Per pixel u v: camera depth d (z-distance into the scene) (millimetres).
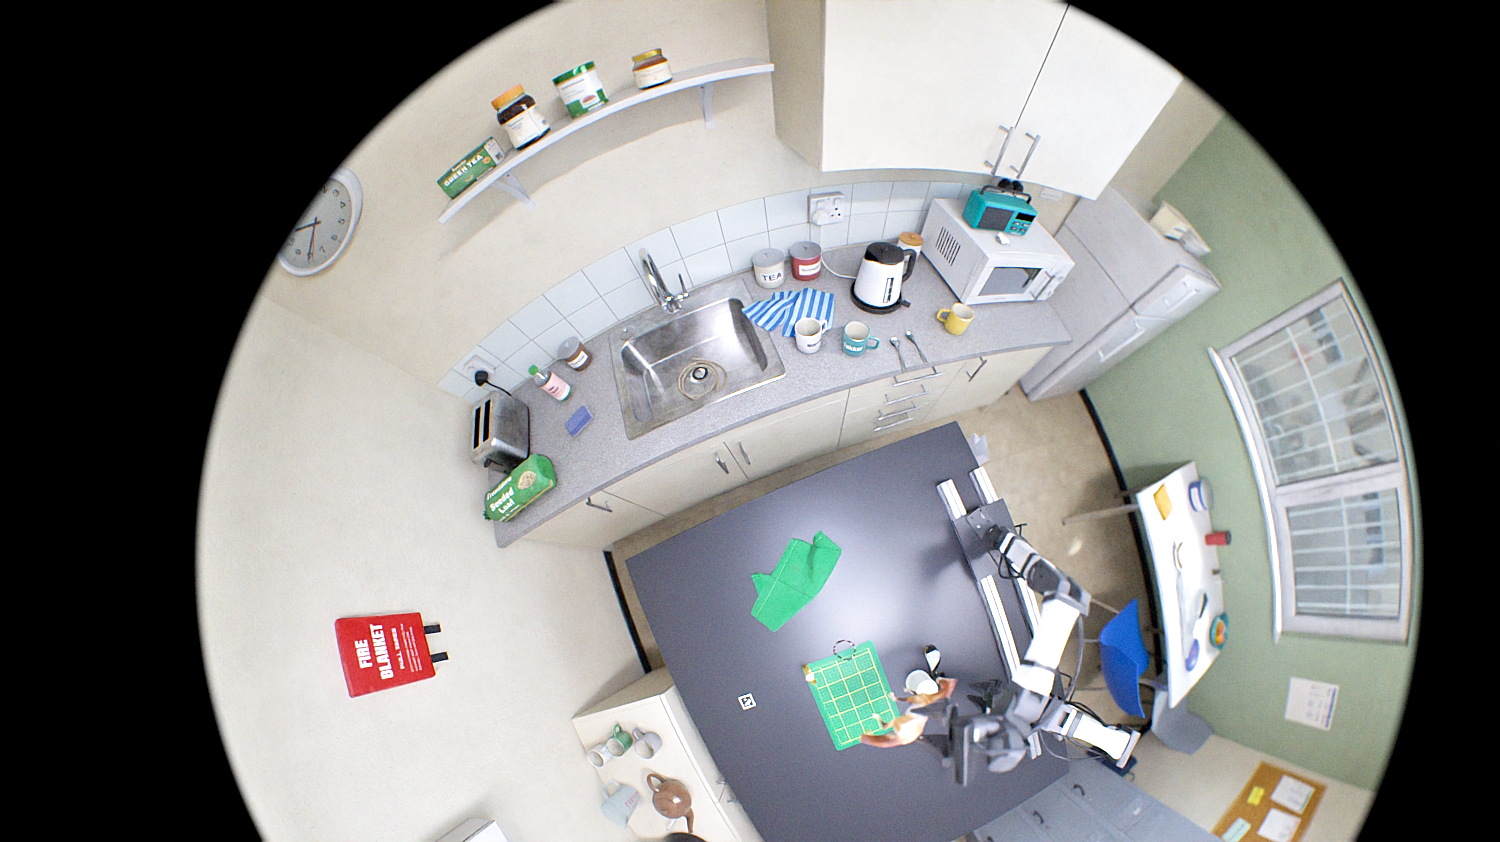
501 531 971
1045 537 1874
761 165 568
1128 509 1291
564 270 657
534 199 367
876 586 1014
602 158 360
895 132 344
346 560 331
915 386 1243
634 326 992
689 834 1029
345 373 260
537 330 813
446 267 358
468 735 594
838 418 1334
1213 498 1091
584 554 1605
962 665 1005
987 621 1009
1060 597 521
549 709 982
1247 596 928
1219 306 543
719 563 1018
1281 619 673
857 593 1014
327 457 255
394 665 413
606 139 308
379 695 351
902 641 1008
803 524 1021
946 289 997
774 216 787
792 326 986
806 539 1020
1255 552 839
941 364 1020
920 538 1019
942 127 318
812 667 1004
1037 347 1022
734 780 993
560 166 317
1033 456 1893
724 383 1147
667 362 1162
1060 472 1889
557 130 173
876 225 917
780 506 1023
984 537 953
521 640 979
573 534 1346
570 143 266
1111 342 1090
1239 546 957
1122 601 1857
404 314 360
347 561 334
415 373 568
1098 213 638
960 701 1000
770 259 881
